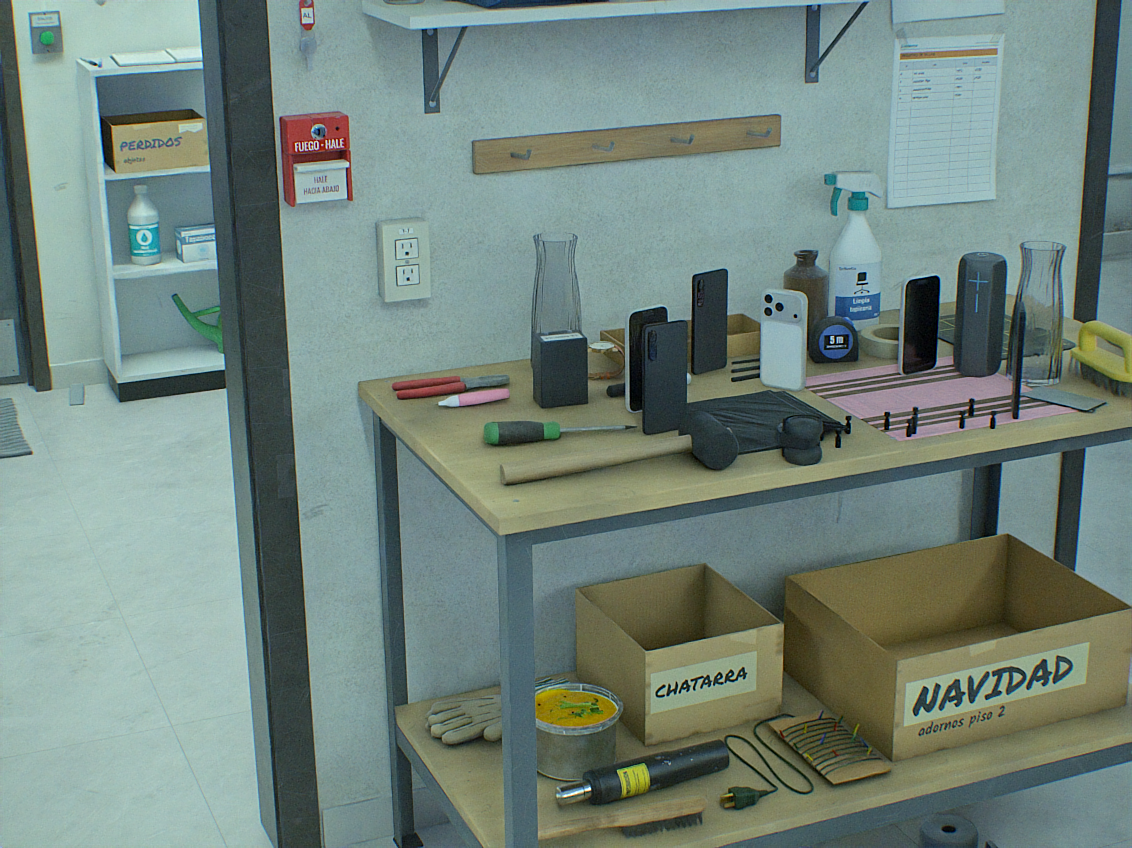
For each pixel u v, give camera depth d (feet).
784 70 9.564
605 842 8.406
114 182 17.098
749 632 9.295
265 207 8.658
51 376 17.484
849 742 9.113
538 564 9.878
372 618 9.585
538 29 8.970
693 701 9.282
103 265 16.773
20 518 14.432
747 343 9.388
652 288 9.646
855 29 9.655
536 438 8.167
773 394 8.754
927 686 8.994
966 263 8.831
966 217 10.289
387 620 9.434
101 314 17.342
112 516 14.452
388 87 8.764
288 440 9.056
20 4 16.383
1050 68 10.211
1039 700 9.318
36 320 17.252
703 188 9.586
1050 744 9.196
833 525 10.568
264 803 9.951
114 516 14.451
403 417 8.550
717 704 9.349
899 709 8.967
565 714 8.985
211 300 17.804
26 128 16.729
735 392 8.838
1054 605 10.032
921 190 10.099
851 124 9.818
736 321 9.729
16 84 16.541
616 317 9.614
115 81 16.824
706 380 9.020
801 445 7.898
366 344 9.114
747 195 9.701
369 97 8.742
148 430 16.384
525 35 8.953
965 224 10.300
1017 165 10.319
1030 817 10.079
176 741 11.017
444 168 8.997
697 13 9.274
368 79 8.714
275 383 8.941
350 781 9.828
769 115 9.569
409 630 9.692
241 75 8.426
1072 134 10.404
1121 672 9.488
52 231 17.102
